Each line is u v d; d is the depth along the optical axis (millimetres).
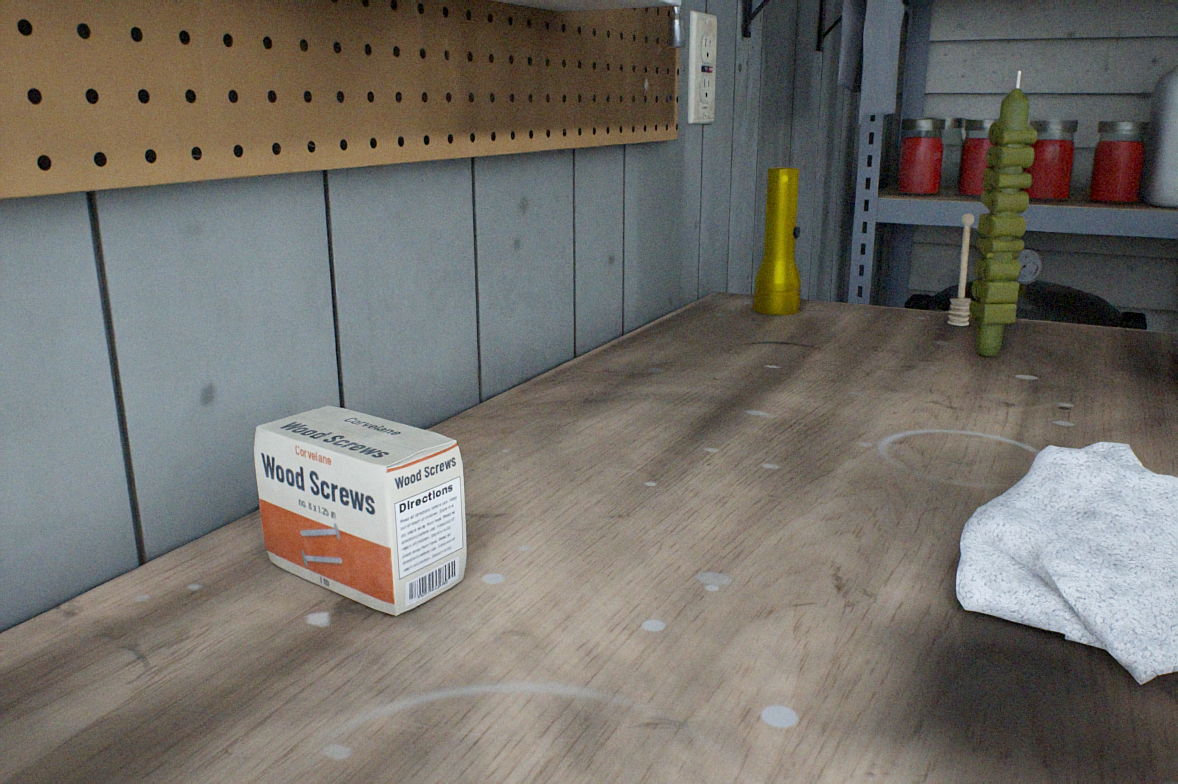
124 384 457
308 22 500
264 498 459
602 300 904
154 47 421
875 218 1696
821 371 811
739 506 539
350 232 584
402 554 416
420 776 322
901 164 1721
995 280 834
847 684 373
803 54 1384
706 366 827
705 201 1109
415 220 639
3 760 329
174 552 484
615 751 335
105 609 429
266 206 522
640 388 763
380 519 409
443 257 672
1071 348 887
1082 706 357
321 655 394
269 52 479
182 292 480
